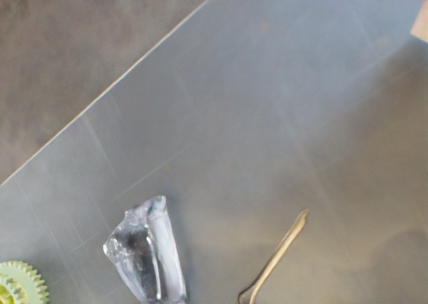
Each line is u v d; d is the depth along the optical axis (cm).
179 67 14.8
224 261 15.9
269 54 13.5
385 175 12.9
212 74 14.4
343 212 13.7
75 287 19.4
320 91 13.1
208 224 15.8
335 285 14.4
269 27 13.3
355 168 13.2
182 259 16.7
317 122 13.4
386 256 13.5
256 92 13.9
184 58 14.6
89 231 18.3
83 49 101.8
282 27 13.1
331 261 14.3
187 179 15.7
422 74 11.9
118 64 98.9
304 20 12.8
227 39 13.9
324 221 14.0
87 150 17.3
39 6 103.9
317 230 14.2
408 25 11.8
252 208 15.0
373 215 13.4
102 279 18.6
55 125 110.8
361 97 12.7
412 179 12.7
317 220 14.1
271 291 15.4
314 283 14.7
